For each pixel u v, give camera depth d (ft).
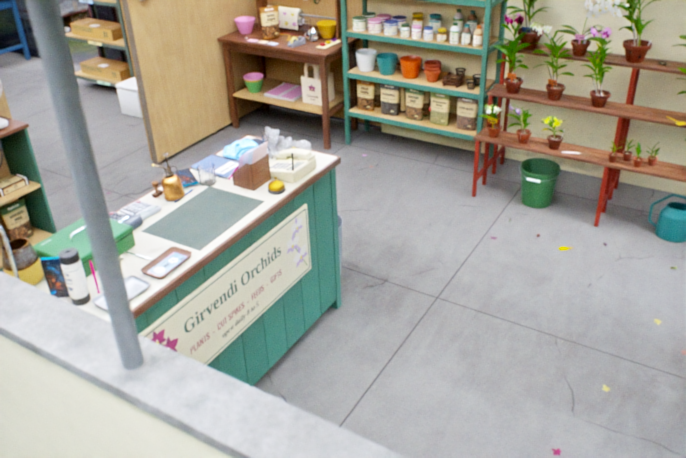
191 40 17.578
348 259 13.565
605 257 13.345
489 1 14.558
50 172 17.473
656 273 12.830
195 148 18.501
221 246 8.623
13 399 5.719
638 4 14.141
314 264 11.047
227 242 8.715
